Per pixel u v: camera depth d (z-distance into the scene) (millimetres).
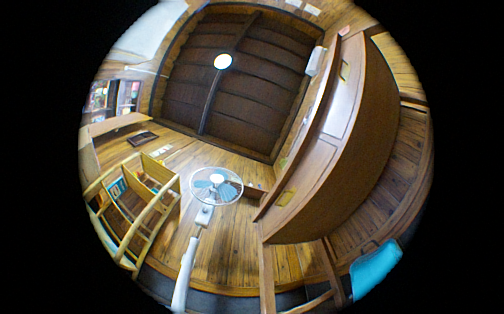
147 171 651
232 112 2389
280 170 1837
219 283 236
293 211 276
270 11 822
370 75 97
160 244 279
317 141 287
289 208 302
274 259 529
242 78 2062
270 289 128
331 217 298
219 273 314
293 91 2092
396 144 184
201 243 483
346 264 168
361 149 181
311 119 307
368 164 203
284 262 506
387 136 163
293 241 367
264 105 2342
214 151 1888
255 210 1024
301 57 1747
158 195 405
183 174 1028
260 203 1116
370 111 140
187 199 778
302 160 340
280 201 377
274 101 2304
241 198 1119
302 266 449
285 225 282
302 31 1315
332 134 227
